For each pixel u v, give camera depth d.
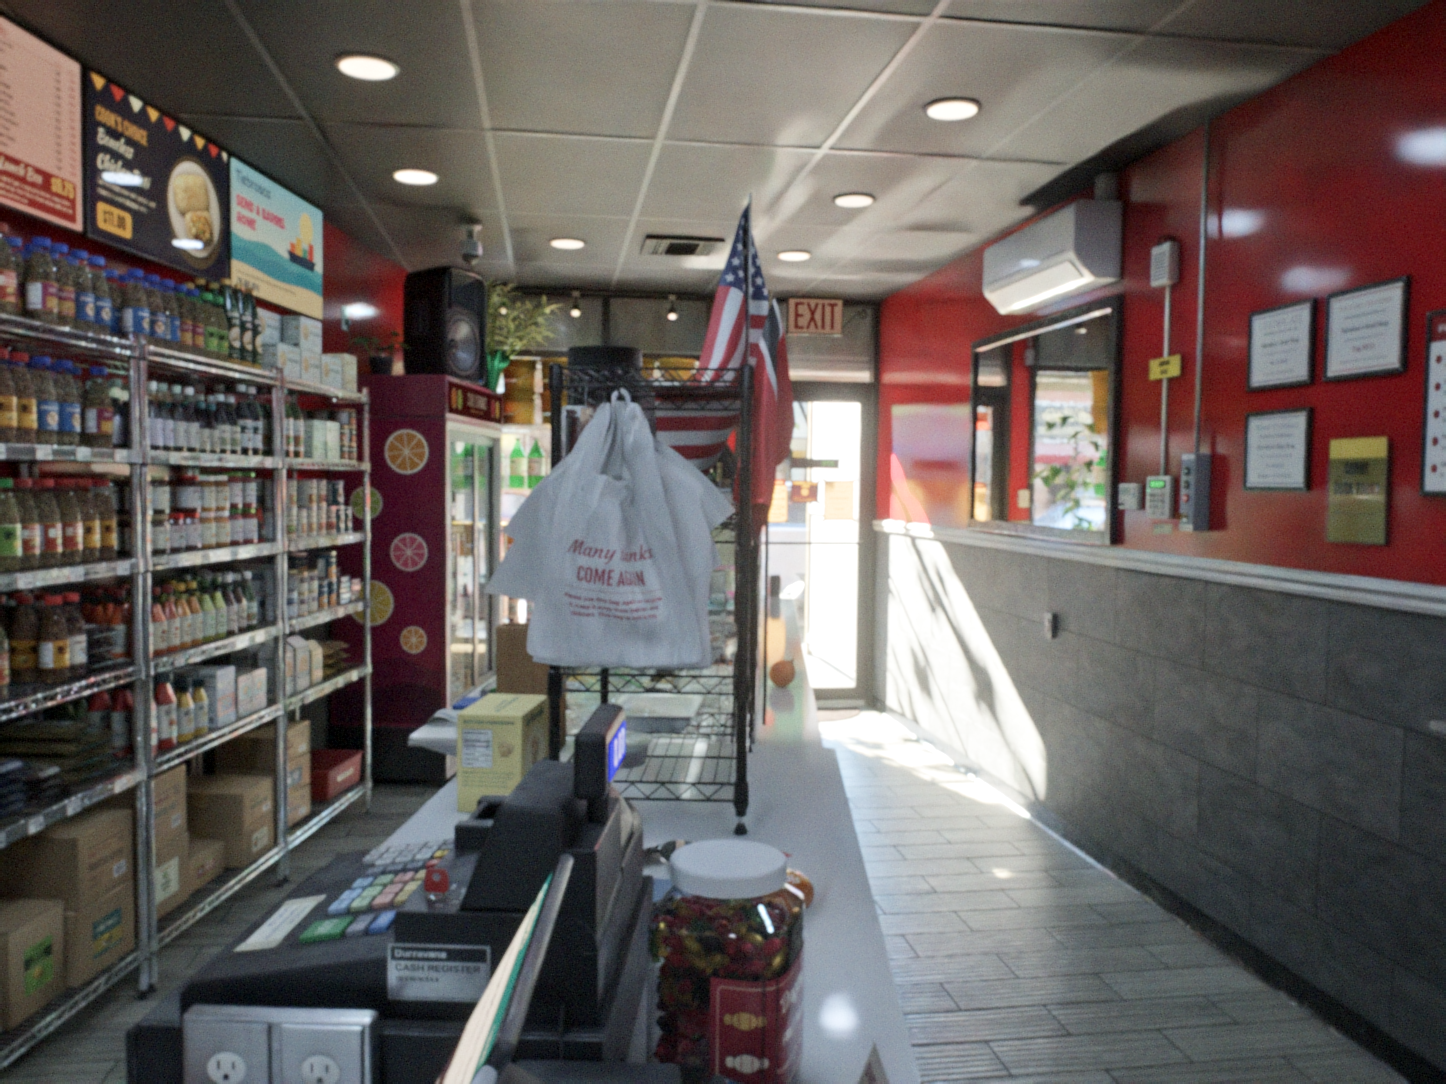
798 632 4.462
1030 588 5.181
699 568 1.825
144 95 3.638
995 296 5.131
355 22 3.044
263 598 4.230
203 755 4.306
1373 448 2.997
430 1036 0.971
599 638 1.789
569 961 0.991
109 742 3.342
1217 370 3.729
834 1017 1.241
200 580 3.664
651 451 1.768
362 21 3.037
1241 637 3.594
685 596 1.779
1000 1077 2.891
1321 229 3.224
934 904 4.079
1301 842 3.300
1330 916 3.175
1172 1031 3.140
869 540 7.666
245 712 3.922
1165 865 4.032
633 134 4.003
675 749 2.481
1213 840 3.740
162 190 3.787
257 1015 0.958
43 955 2.862
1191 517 3.771
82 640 2.979
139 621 3.195
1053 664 4.940
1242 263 3.594
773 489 2.270
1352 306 3.086
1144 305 4.190
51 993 2.897
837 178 4.549
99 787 3.001
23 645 2.877
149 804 3.267
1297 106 3.328
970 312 5.934
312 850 4.586
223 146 4.198
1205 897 3.784
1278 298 3.415
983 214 5.118
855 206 5.001
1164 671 4.045
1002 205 4.950
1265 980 3.452
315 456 4.495
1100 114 3.722
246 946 1.074
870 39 3.121
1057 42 3.120
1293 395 3.345
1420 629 2.851
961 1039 3.084
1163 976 3.496
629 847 1.224
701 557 1.824
